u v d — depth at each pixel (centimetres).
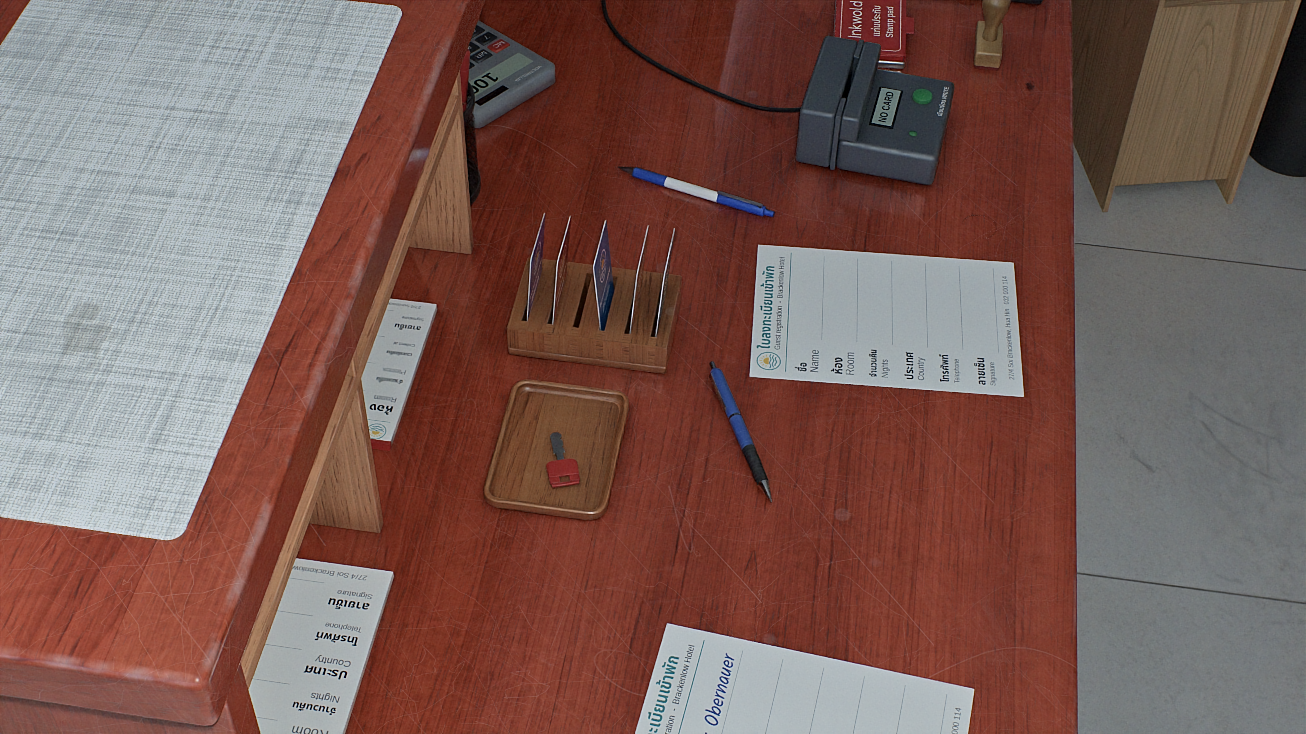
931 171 150.0
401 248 121.9
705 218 148.8
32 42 110.0
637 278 131.6
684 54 163.9
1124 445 232.4
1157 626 213.0
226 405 89.9
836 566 124.5
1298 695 206.7
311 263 97.2
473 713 116.1
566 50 164.0
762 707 116.6
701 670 118.5
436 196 141.2
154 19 111.7
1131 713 204.8
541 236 135.5
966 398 135.4
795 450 131.7
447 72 111.1
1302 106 259.0
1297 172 267.8
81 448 87.8
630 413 133.9
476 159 148.1
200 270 96.5
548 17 167.5
